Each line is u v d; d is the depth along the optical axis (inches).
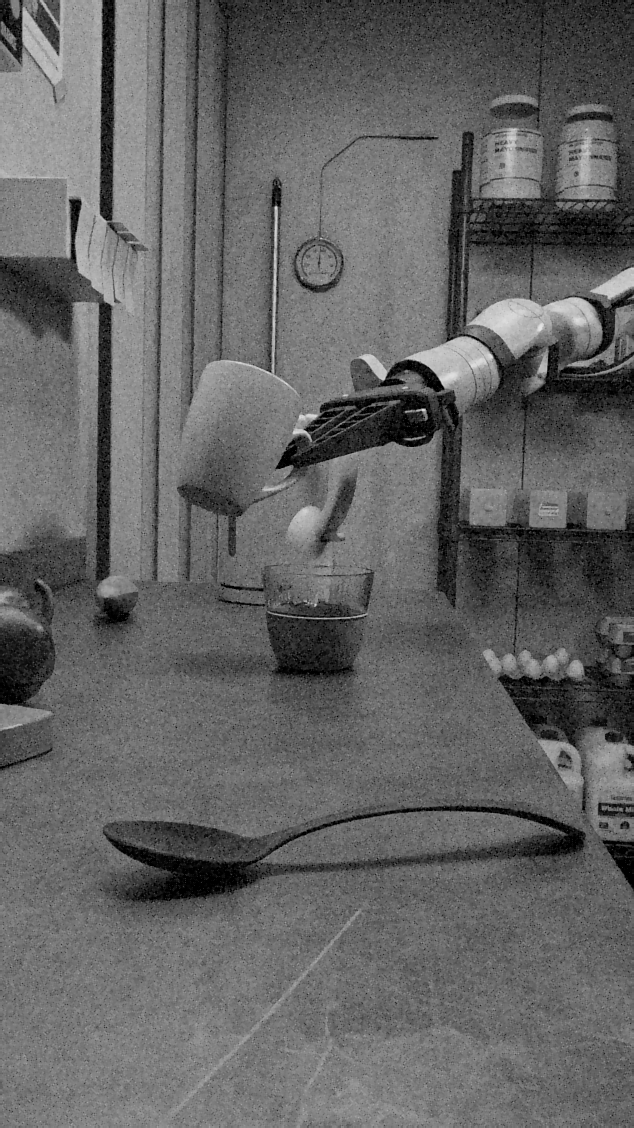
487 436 103.79
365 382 38.13
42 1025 10.47
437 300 102.89
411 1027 10.63
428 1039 10.41
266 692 26.96
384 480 104.77
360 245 102.84
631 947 12.62
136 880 14.28
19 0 38.57
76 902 13.49
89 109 54.99
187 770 19.67
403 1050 10.20
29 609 24.48
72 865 14.76
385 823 16.95
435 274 102.68
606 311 42.30
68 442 53.25
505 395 40.93
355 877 14.61
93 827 16.36
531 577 104.79
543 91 100.55
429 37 100.71
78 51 52.64
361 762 20.56
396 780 19.39
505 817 17.42
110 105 71.21
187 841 15.10
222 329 104.35
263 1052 10.10
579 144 92.45
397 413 33.47
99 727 22.78
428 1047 10.27
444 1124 9.03
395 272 102.88
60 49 49.51
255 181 102.87
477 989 11.47
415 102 101.33
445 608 45.80
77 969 11.67
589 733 101.45
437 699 26.69
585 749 100.33
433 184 101.92
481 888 14.34
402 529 105.10
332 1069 9.84
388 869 14.95
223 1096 9.36
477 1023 10.75
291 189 102.74
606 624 98.90
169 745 21.44
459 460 91.71
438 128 101.42
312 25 101.23
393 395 34.06
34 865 14.72
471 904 13.79
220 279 102.93
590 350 42.79
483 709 25.66
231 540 45.35
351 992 11.33
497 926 13.12
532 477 103.90
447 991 11.41
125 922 12.94
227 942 12.46
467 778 19.65
